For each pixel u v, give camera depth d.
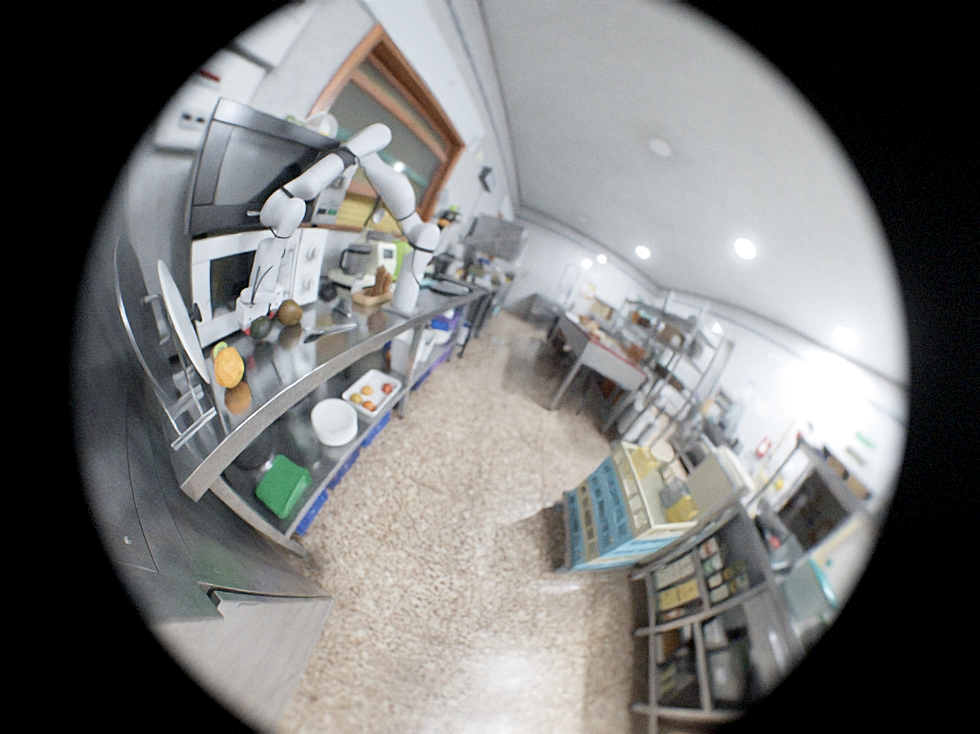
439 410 1.591
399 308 0.718
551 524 1.069
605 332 3.277
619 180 1.659
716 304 2.575
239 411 0.164
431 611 0.468
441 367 2.109
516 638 0.406
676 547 0.687
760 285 0.874
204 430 0.088
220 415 0.129
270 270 0.218
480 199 2.310
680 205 1.239
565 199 3.305
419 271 0.670
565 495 1.116
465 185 1.715
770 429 0.882
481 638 0.391
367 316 0.609
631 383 1.893
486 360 2.638
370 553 0.602
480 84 0.459
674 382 1.634
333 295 0.644
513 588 0.667
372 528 0.710
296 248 0.317
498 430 1.658
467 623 0.454
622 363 1.827
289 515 0.372
